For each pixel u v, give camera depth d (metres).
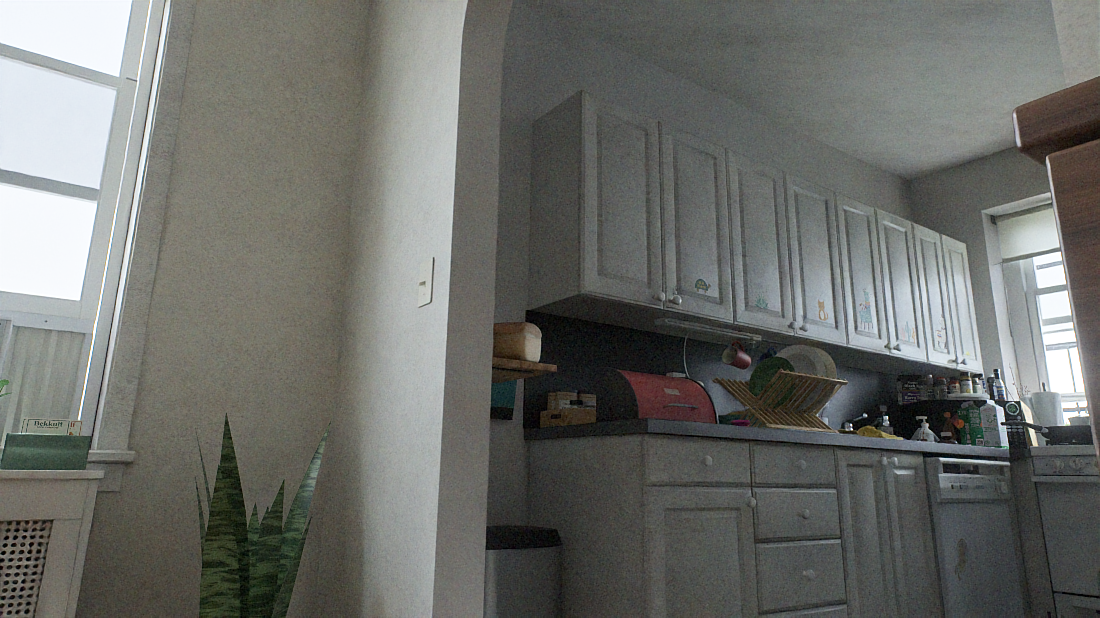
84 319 1.993
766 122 3.744
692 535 2.036
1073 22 0.650
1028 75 3.359
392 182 2.015
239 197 2.090
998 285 4.090
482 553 1.536
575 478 2.236
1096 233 0.275
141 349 1.858
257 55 2.205
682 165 2.781
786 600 2.212
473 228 1.683
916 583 2.637
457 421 1.562
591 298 2.426
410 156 1.932
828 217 3.319
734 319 2.792
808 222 3.213
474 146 1.731
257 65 2.199
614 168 2.559
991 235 4.166
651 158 2.684
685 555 2.006
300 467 2.044
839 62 3.268
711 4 2.883
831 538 2.434
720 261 2.806
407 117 1.996
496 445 2.430
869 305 3.376
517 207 2.679
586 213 2.437
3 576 1.448
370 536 1.758
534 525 2.376
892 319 3.473
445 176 1.724
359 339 2.038
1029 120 0.299
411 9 2.103
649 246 2.590
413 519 1.580
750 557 2.156
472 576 1.513
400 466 1.679
